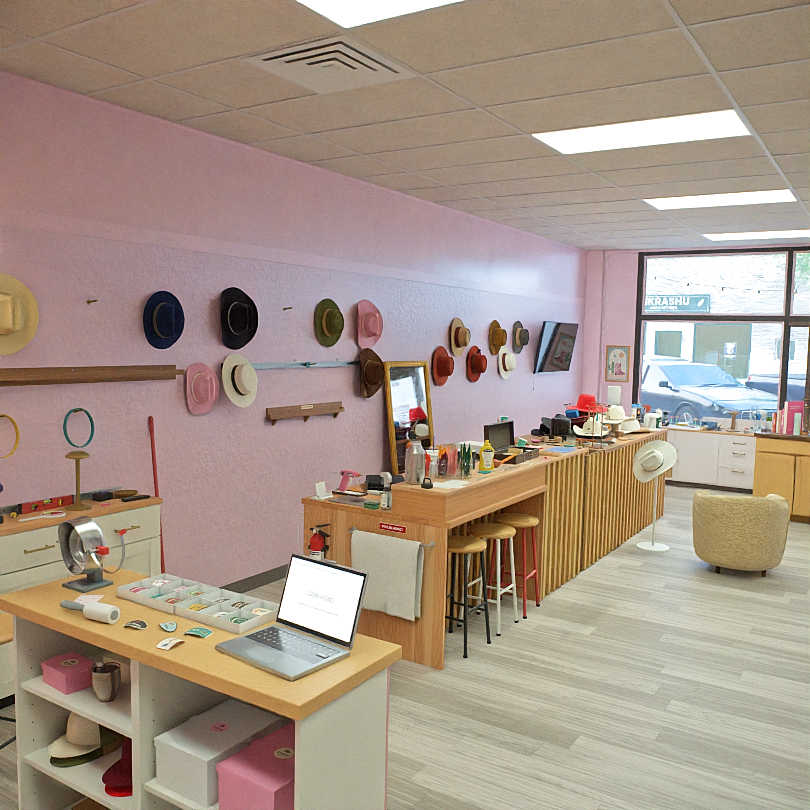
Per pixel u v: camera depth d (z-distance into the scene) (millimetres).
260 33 3247
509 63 3538
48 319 4049
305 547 4694
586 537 6101
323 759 1984
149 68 3703
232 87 3971
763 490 8067
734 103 4013
